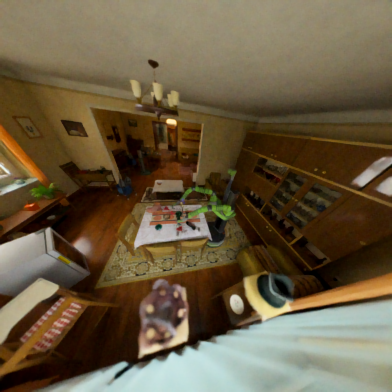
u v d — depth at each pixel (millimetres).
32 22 754
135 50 900
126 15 598
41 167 2370
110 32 741
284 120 2588
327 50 632
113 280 1647
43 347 830
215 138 3436
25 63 1602
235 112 3063
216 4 481
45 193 2105
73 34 816
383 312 403
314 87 1072
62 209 2422
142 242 1518
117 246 2079
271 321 826
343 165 1335
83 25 714
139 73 1357
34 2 601
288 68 843
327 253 1493
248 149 3073
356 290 552
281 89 1222
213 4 483
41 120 2387
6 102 1896
